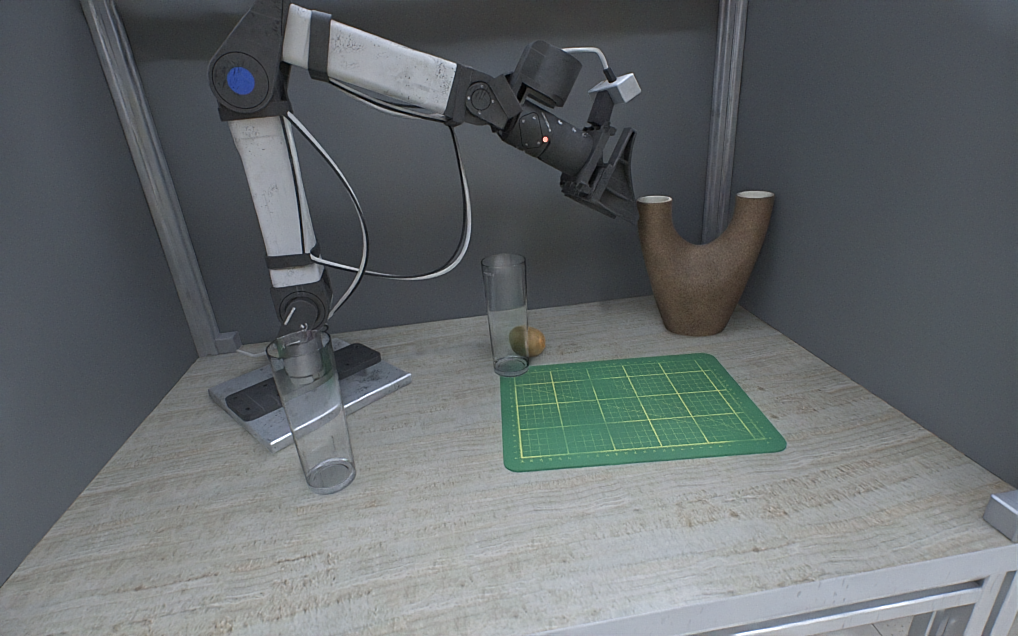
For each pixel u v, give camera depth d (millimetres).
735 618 411
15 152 533
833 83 634
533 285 929
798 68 690
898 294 578
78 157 628
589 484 524
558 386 693
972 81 473
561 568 435
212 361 844
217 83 542
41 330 539
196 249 826
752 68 785
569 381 703
